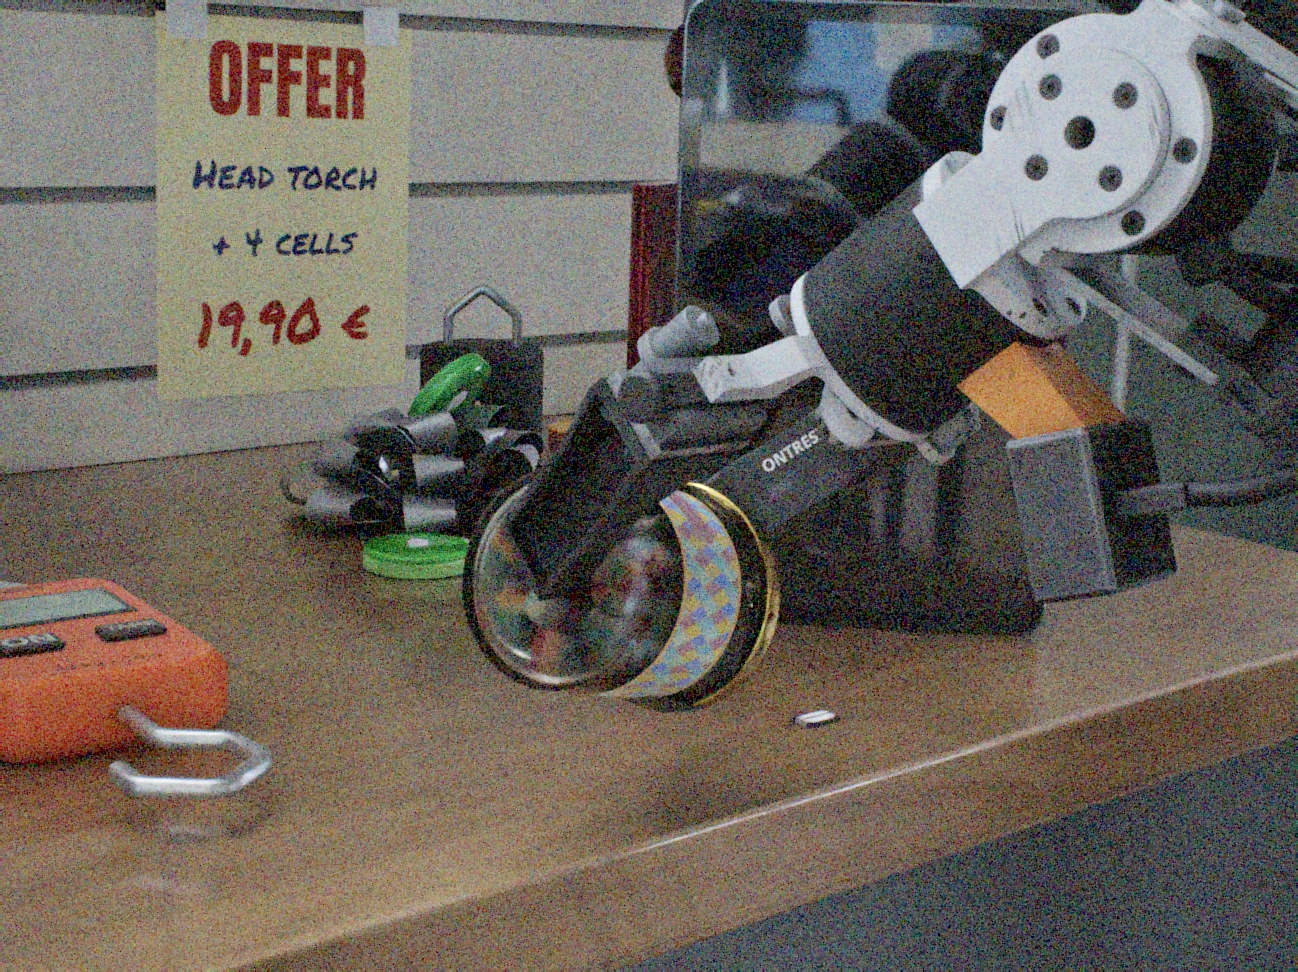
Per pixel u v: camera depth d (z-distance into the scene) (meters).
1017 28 0.754
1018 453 0.481
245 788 0.578
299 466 0.980
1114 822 0.776
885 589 0.805
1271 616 0.851
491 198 1.211
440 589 0.846
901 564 0.803
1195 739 0.763
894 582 0.805
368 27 1.130
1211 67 0.453
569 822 0.591
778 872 0.618
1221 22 0.450
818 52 0.761
